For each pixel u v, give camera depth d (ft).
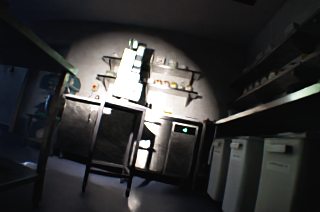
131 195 4.644
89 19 9.631
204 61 9.321
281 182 2.023
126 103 4.622
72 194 3.638
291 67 3.865
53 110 2.814
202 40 9.566
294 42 4.029
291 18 5.218
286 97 2.276
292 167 1.885
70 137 6.409
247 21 7.392
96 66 9.309
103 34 9.692
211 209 4.596
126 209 3.643
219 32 8.822
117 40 9.598
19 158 4.832
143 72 9.215
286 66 5.397
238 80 7.851
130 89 5.014
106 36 9.662
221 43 9.535
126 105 4.622
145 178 6.998
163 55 9.393
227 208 3.510
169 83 9.094
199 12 7.652
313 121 2.834
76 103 6.656
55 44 9.795
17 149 5.767
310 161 1.731
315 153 1.745
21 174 2.309
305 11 4.489
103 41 9.600
